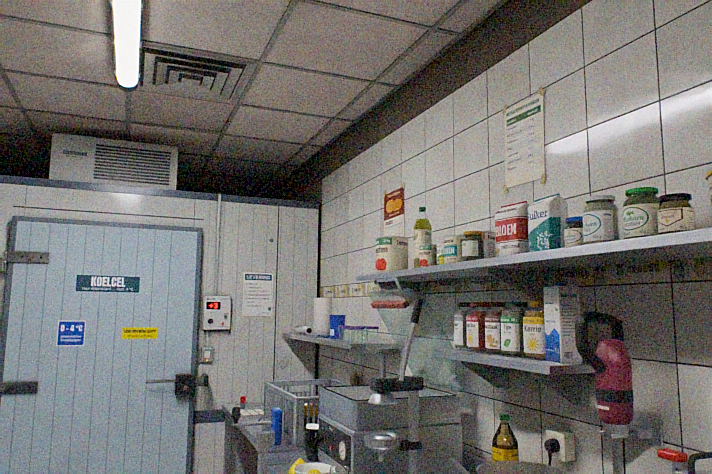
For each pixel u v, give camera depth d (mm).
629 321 1502
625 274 1524
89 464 3244
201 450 3553
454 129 2401
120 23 2154
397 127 2955
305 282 3943
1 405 3119
